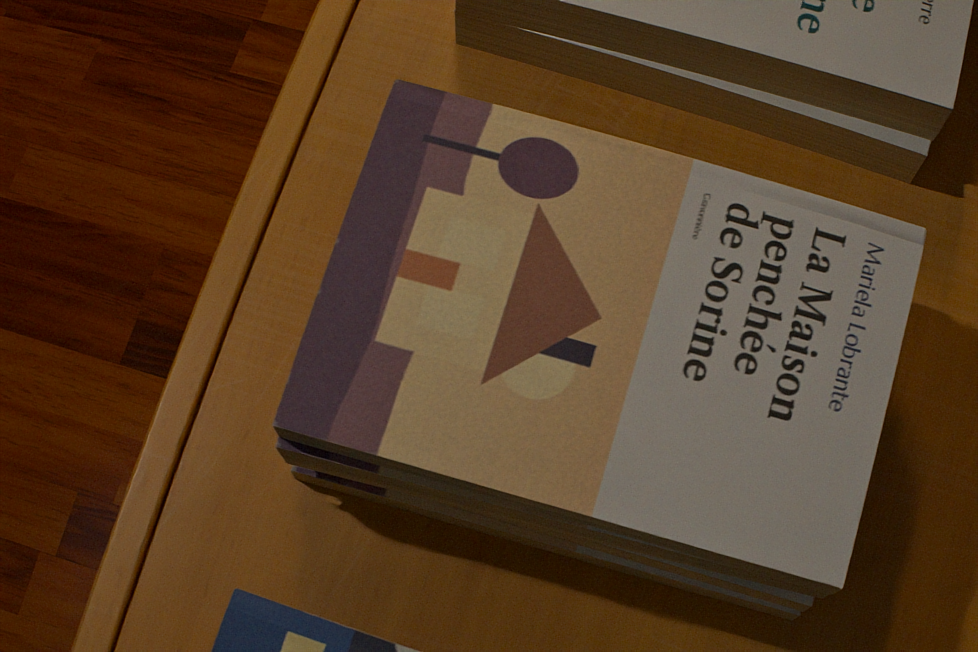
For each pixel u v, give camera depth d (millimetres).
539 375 542
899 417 631
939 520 624
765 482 539
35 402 1428
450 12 656
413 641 605
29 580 1396
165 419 617
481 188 555
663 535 534
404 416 537
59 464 1418
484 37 640
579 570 614
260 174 638
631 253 553
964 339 639
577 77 652
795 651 612
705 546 533
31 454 1419
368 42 652
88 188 1470
